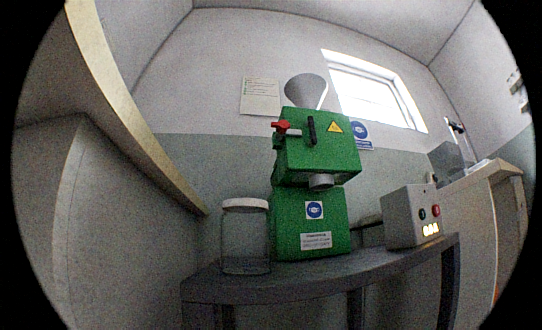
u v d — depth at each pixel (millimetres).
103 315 87
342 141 464
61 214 76
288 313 564
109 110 116
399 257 221
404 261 211
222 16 1392
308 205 497
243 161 800
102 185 144
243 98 938
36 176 68
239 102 933
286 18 1546
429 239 275
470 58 1140
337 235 474
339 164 433
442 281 231
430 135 1185
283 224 465
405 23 1483
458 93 1533
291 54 1214
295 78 541
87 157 118
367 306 574
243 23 1356
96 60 76
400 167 955
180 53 1056
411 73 1641
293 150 426
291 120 462
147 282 215
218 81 978
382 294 514
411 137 1099
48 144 84
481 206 225
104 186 148
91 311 72
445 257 247
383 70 1481
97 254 117
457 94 1555
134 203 217
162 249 302
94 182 130
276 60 1148
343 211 507
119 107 124
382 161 943
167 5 920
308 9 1578
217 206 702
